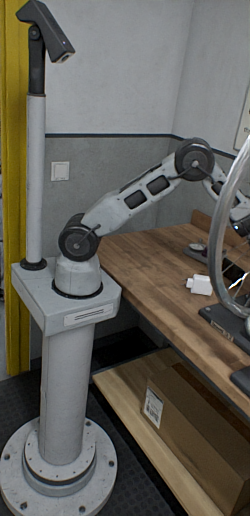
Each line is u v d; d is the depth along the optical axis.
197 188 1.779
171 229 1.726
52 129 1.541
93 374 1.864
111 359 2.225
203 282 1.234
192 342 1.040
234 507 1.279
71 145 1.617
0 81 1.394
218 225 0.767
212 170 0.968
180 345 1.058
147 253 1.485
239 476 1.232
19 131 1.487
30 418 1.813
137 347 2.343
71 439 1.426
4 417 1.802
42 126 1.083
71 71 1.479
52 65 1.431
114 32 1.501
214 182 0.983
